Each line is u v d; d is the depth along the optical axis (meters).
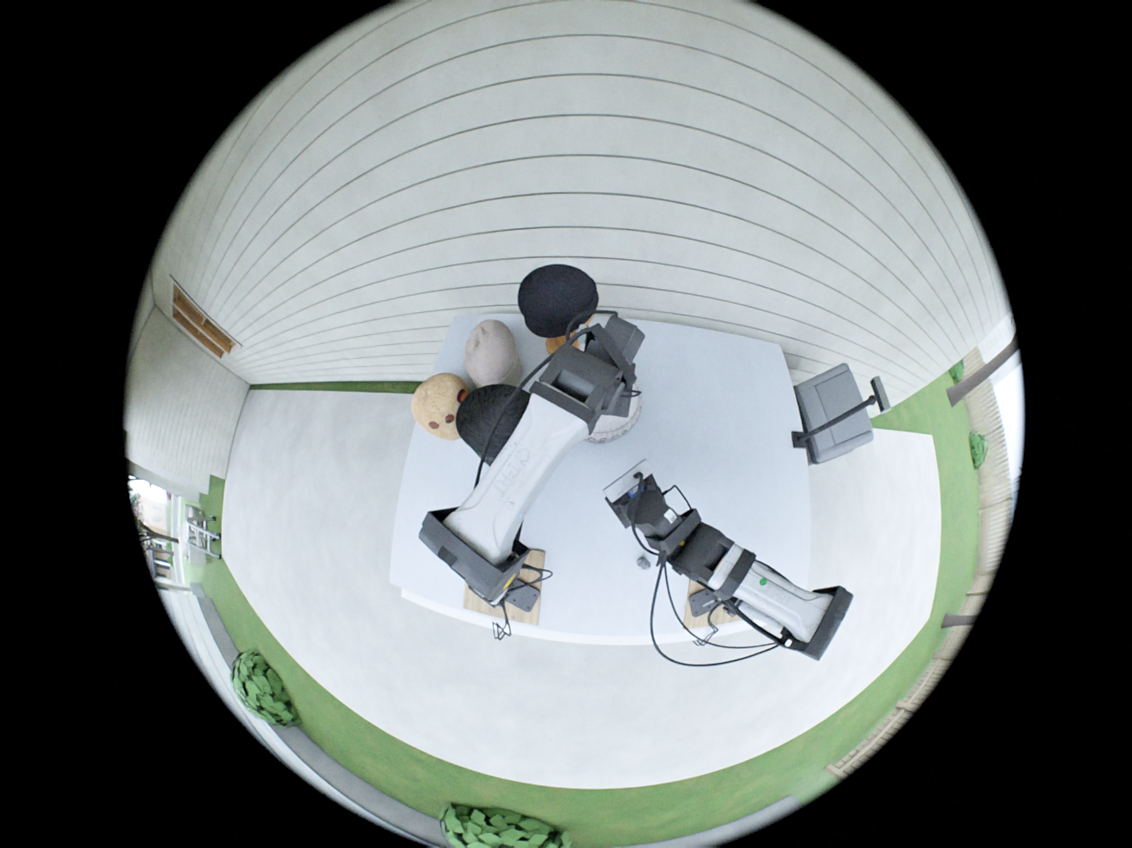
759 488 0.611
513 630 0.506
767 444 0.658
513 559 0.262
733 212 0.478
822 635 0.122
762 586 0.216
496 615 0.513
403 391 1.637
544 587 0.550
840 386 0.656
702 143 0.322
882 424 1.350
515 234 0.656
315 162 0.220
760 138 0.245
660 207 0.529
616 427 0.590
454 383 0.629
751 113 0.192
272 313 0.785
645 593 0.533
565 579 0.557
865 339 0.687
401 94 0.164
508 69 0.178
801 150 0.213
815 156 0.203
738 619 0.466
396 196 0.464
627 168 0.436
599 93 0.248
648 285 0.810
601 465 0.663
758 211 0.445
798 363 1.026
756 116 0.193
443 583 0.550
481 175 0.459
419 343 1.224
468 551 0.192
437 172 0.426
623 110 0.285
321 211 0.400
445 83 0.178
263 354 1.205
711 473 0.639
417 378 1.622
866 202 0.208
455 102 0.239
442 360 0.813
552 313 0.563
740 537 0.565
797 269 0.566
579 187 0.504
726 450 0.660
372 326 1.063
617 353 0.298
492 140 0.364
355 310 0.930
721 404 0.713
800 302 0.686
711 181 0.414
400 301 0.914
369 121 0.198
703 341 0.803
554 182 0.492
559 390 0.250
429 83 0.163
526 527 0.610
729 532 0.574
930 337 0.380
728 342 0.801
